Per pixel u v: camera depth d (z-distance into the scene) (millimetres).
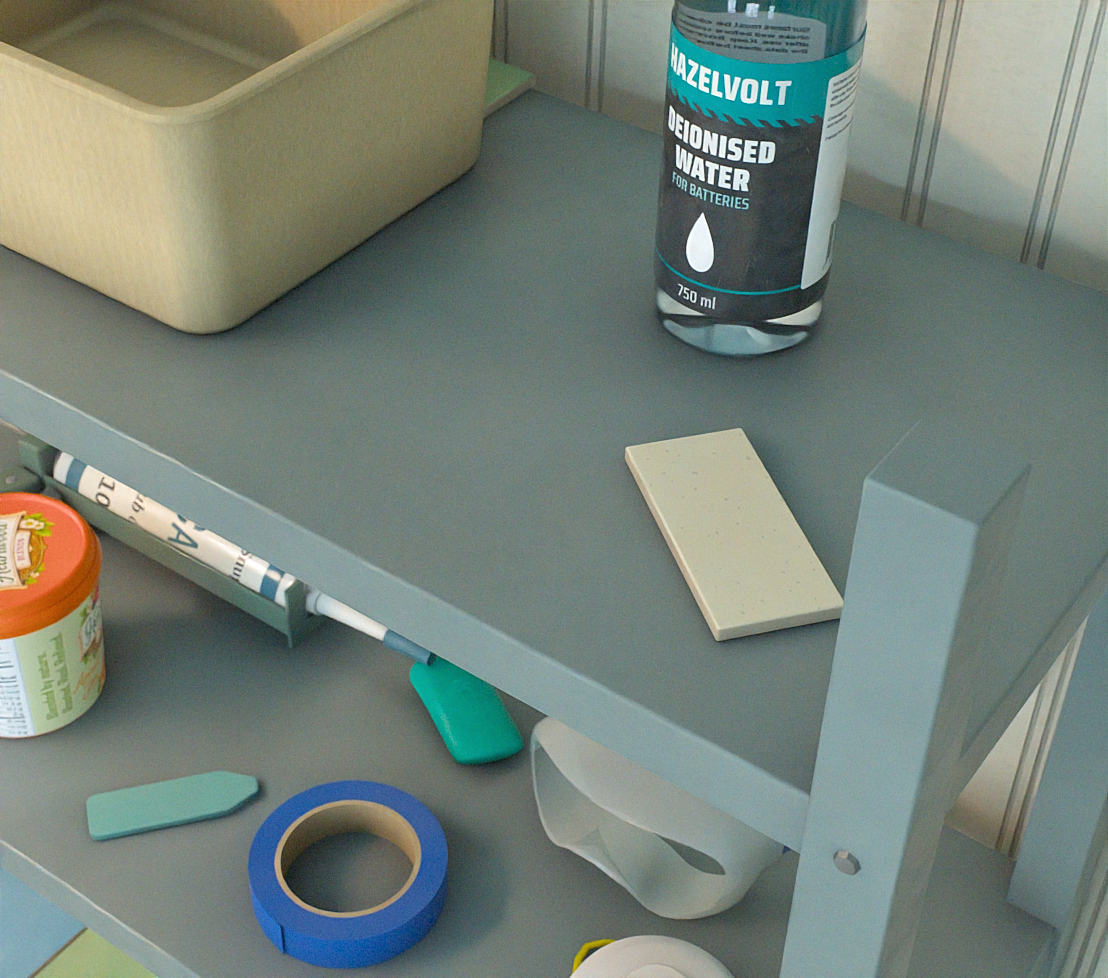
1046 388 772
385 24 784
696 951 944
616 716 639
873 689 547
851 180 915
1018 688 649
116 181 750
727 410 757
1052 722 1027
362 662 1172
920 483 503
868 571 523
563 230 862
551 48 986
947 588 508
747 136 712
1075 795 962
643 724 632
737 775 615
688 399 763
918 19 846
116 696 1147
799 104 704
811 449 738
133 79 957
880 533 512
